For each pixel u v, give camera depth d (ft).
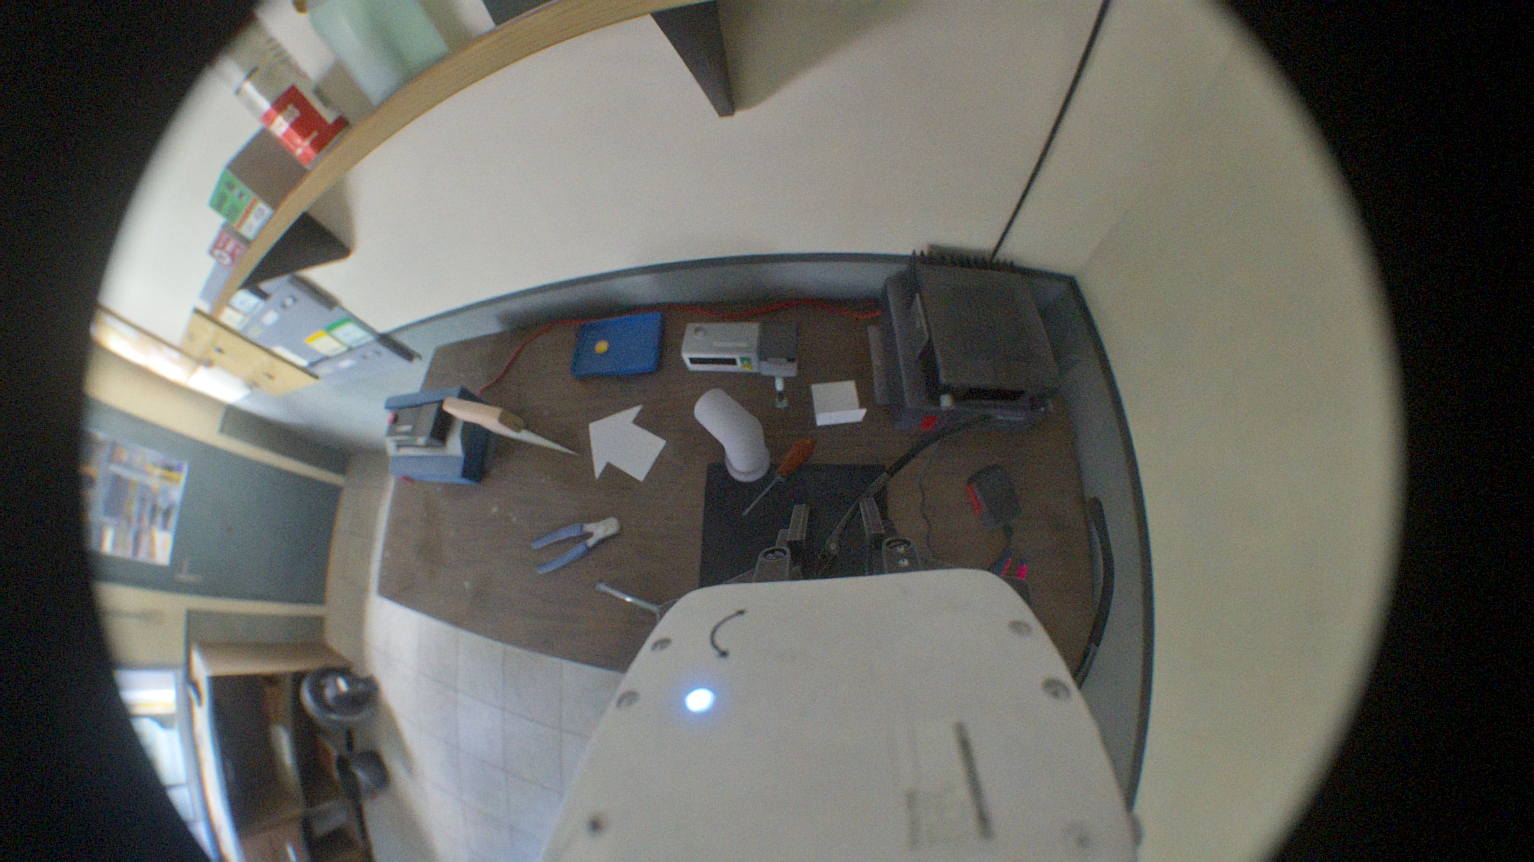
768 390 1.771
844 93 0.857
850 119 0.947
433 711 4.214
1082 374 1.443
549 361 2.034
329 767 3.503
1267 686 0.340
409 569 1.769
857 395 1.702
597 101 0.885
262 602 3.592
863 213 1.345
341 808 3.232
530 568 1.667
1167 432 0.921
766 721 0.173
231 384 2.431
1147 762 0.696
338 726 3.197
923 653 0.199
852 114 0.928
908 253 1.524
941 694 0.164
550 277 1.759
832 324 1.837
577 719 4.028
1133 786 0.707
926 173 1.102
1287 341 0.371
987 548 1.411
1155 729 0.725
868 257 1.586
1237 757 0.342
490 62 0.353
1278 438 0.437
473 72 0.360
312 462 5.132
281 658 3.353
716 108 0.856
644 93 0.877
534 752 3.915
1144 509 1.039
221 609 2.658
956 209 1.231
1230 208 0.447
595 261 1.671
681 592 1.544
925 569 0.370
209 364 1.776
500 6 0.331
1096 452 1.365
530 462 1.844
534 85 0.782
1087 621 1.220
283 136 0.367
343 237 1.161
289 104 0.314
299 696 3.839
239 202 0.427
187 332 1.188
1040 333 1.206
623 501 1.704
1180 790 0.493
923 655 0.197
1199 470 0.763
